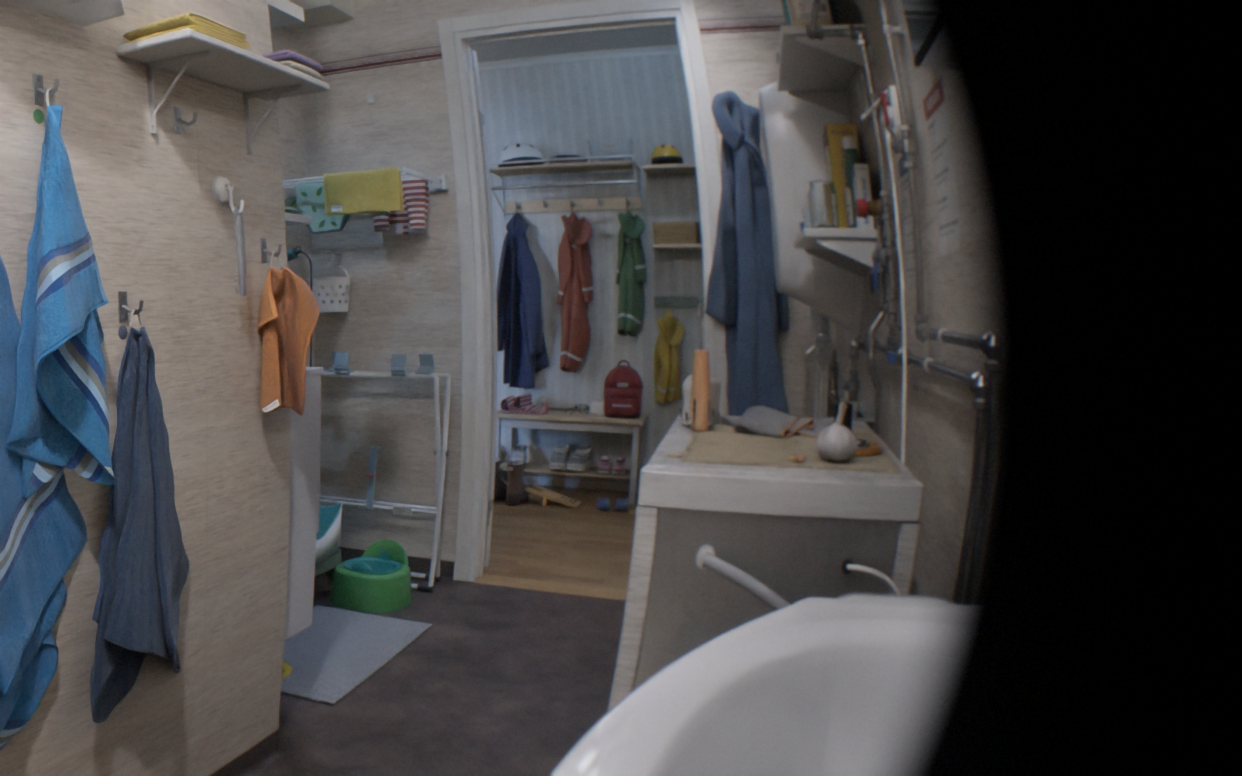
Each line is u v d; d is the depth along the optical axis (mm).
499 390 4790
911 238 806
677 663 277
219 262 1717
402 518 3311
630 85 3964
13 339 1317
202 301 1680
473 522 3080
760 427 954
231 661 1802
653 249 3992
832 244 1098
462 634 2574
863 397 1290
